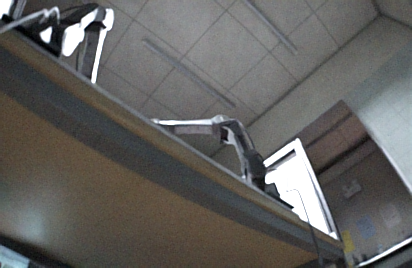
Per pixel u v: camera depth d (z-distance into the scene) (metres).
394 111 1.381
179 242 0.626
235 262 0.756
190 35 2.053
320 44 2.115
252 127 2.706
